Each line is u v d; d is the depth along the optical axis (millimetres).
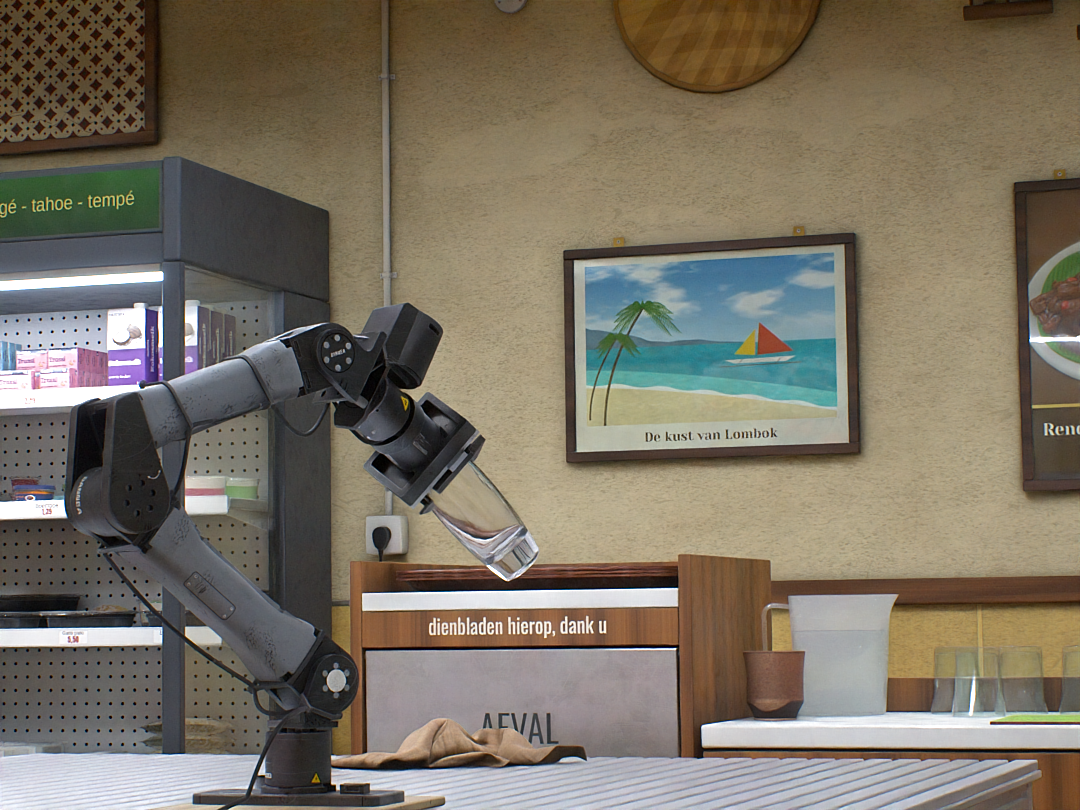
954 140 5339
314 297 5634
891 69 5394
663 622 3391
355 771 3006
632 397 5509
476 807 2407
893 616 5302
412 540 5665
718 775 2844
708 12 5404
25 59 6057
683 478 5474
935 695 3698
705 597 3449
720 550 5436
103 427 2310
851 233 5371
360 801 2313
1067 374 5213
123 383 5436
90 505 2258
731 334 5449
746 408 5426
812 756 3313
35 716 5751
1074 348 5212
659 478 5491
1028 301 5246
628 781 2760
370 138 5771
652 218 5540
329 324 2400
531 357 5606
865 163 5397
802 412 5386
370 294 5742
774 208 5454
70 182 5118
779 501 5402
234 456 5640
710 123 5514
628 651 3406
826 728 3308
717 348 5456
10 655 5783
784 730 3325
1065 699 3555
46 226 5128
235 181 5270
